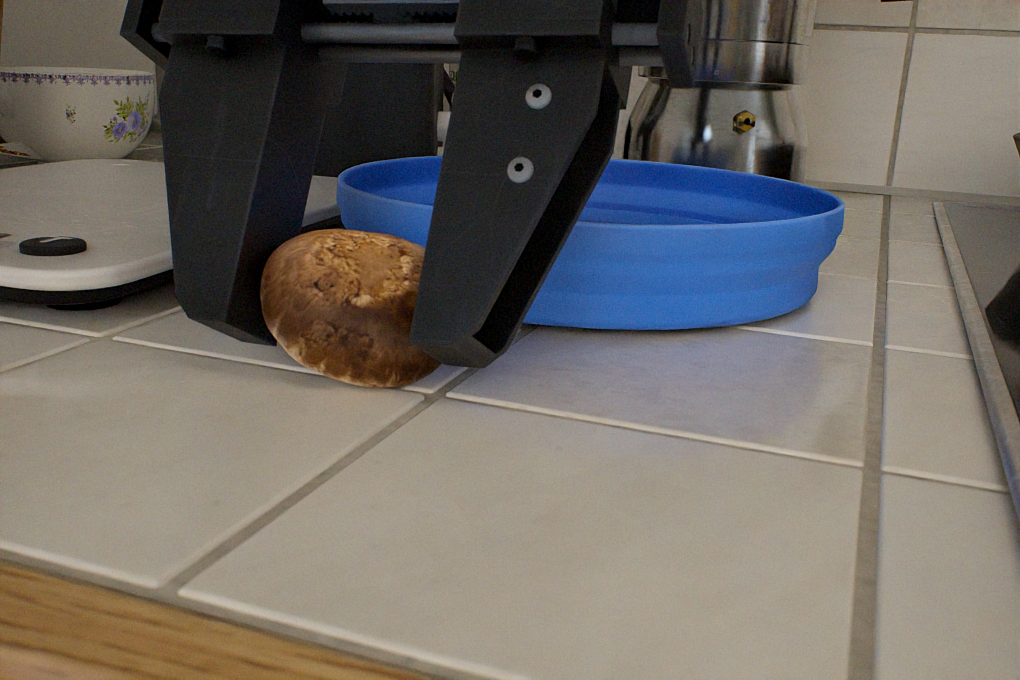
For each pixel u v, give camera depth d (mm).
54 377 239
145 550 161
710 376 263
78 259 280
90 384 235
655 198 443
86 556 159
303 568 158
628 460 206
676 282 288
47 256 282
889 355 289
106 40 717
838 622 150
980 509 191
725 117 477
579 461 204
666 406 239
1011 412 231
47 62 670
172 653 134
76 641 135
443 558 163
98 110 565
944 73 622
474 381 250
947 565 169
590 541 171
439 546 167
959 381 268
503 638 142
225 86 252
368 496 184
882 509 189
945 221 513
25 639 135
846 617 152
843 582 162
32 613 141
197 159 249
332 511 178
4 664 132
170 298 314
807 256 311
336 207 398
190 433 209
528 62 230
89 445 201
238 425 215
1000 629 150
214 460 197
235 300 239
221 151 247
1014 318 315
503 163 225
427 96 516
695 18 236
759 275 299
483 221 223
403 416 227
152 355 258
